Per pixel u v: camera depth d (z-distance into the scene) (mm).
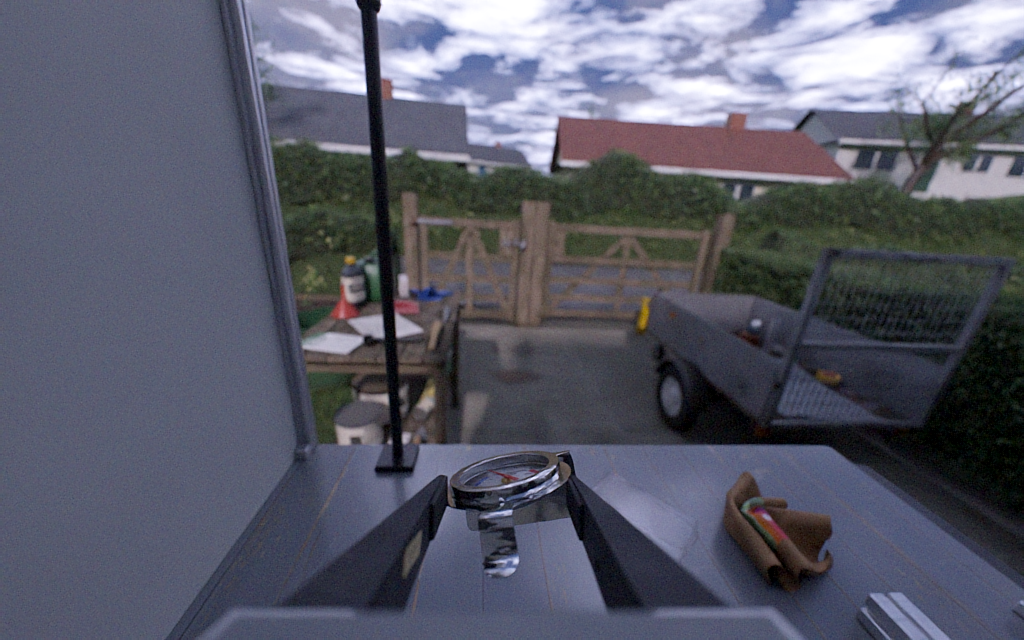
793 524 469
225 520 430
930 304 2054
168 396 346
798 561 414
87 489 276
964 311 1867
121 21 291
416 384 2144
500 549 143
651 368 3095
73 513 267
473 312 3755
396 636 52
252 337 469
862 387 2003
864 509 565
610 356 3282
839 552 490
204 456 393
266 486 511
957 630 405
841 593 436
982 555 503
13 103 226
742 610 74
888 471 2014
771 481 612
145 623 329
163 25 328
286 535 462
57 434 255
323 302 3425
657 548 106
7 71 223
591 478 592
